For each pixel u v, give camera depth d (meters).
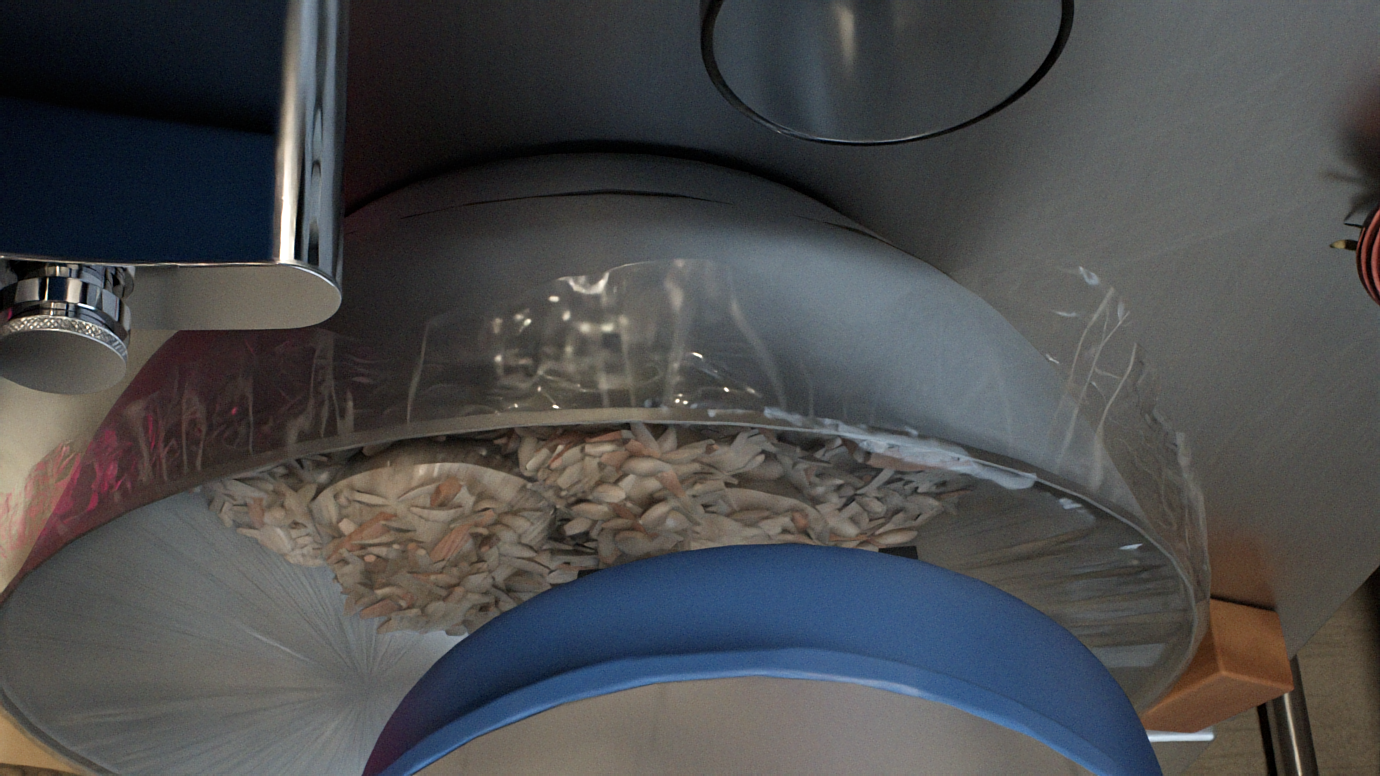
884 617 0.168
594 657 0.166
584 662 0.165
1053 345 0.585
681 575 0.177
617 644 0.167
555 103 0.468
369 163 0.486
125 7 0.364
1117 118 0.485
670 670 0.133
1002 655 0.168
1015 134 0.489
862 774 0.121
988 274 0.547
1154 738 0.933
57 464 0.621
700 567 0.178
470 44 0.447
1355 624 2.233
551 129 0.477
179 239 0.346
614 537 0.486
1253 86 0.476
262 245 0.347
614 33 0.446
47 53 0.357
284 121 0.357
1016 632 0.174
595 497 0.475
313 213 0.353
